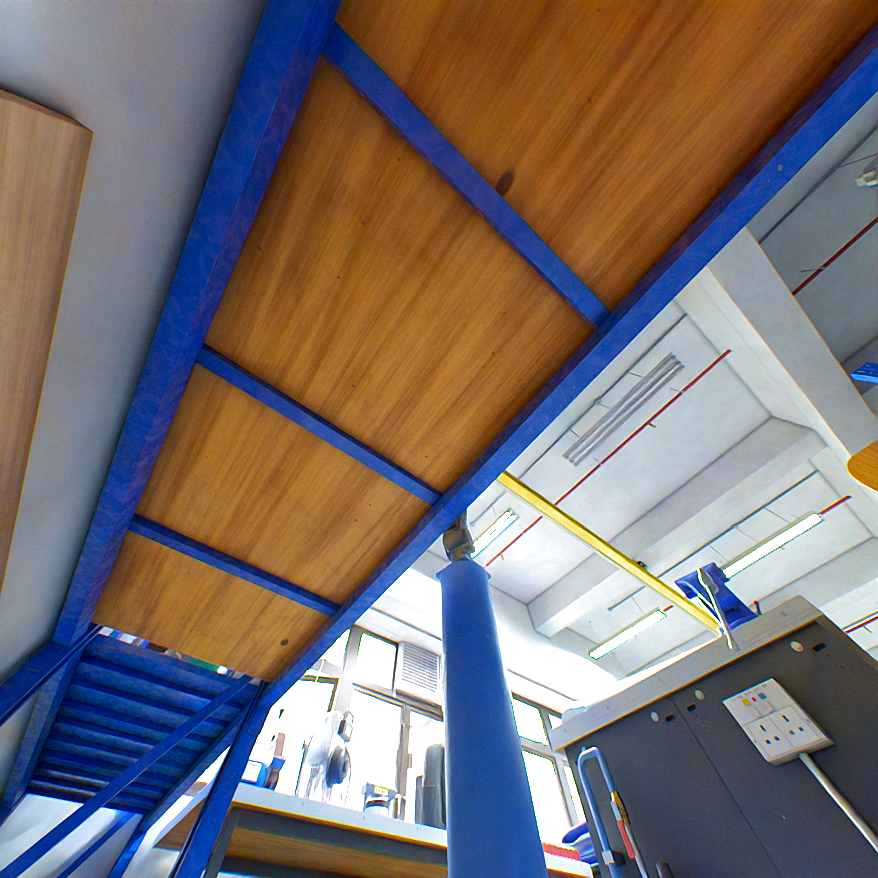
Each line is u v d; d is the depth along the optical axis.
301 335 0.480
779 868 0.627
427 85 0.360
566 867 1.653
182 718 1.027
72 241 0.286
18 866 0.525
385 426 0.551
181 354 0.434
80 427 0.429
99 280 0.330
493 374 0.513
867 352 2.596
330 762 1.672
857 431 2.445
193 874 0.607
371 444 0.567
